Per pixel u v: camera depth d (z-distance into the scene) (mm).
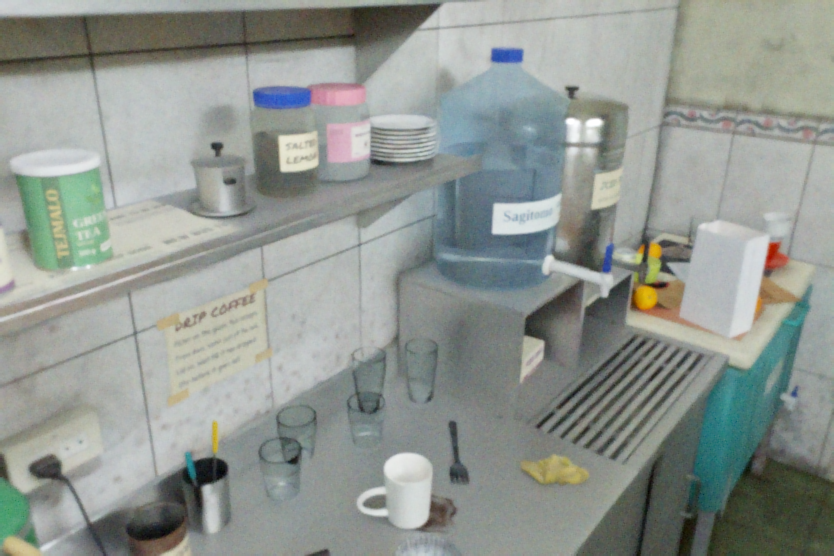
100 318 1026
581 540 1166
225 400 1258
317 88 1101
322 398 1447
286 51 1170
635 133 2459
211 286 1169
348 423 1457
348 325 1478
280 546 1146
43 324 962
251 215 970
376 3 963
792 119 2371
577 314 1619
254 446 1324
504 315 1400
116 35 942
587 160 1567
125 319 1059
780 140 2414
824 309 2488
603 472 1325
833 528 2431
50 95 896
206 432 1242
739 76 2433
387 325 1588
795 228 2467
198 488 1126
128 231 902
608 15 2065
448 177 1202
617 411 1524
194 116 1064
